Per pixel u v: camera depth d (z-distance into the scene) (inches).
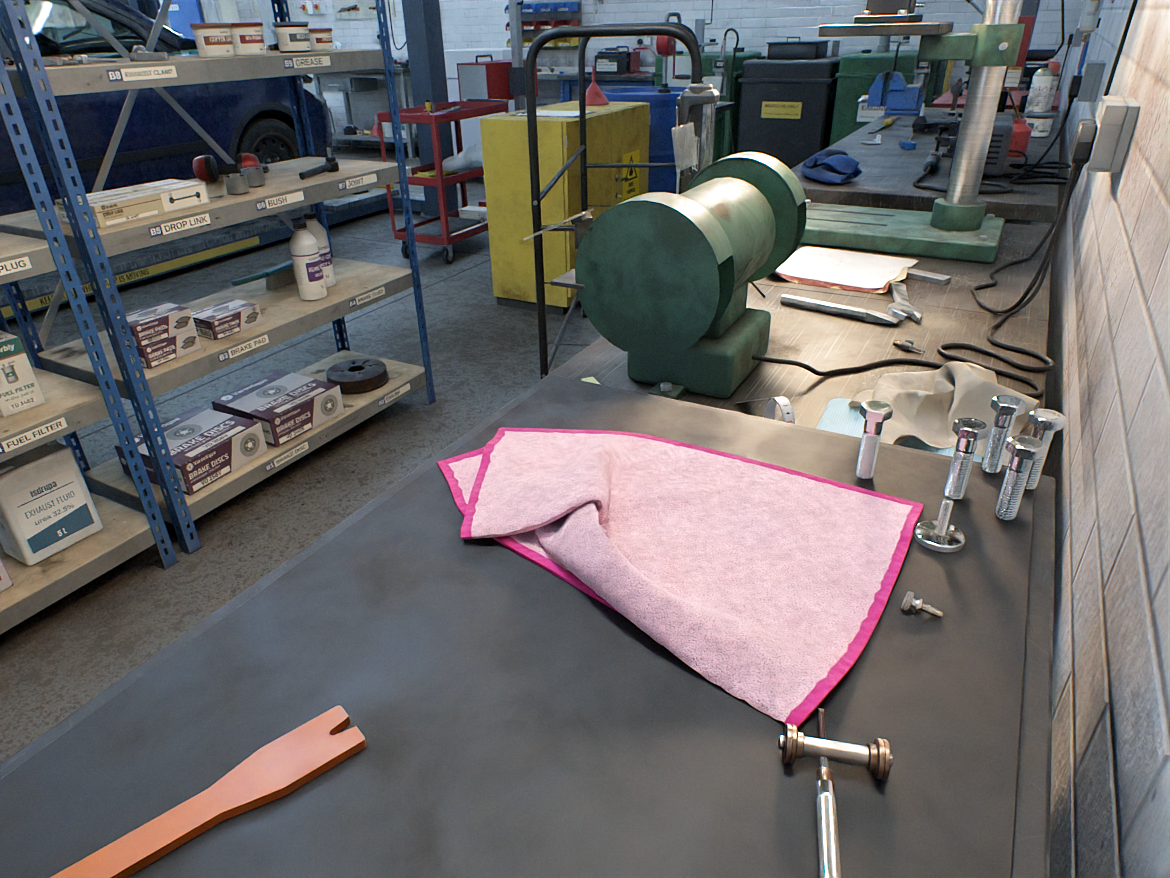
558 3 286.74
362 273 106.04
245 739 14.43
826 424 36.37
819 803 12.51
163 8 86.16
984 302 51.68
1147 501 19.71
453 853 12.34
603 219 33.93
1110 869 15.60
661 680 15.48
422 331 110.66
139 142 172.36
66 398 71.76
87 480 88.78
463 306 156.15
